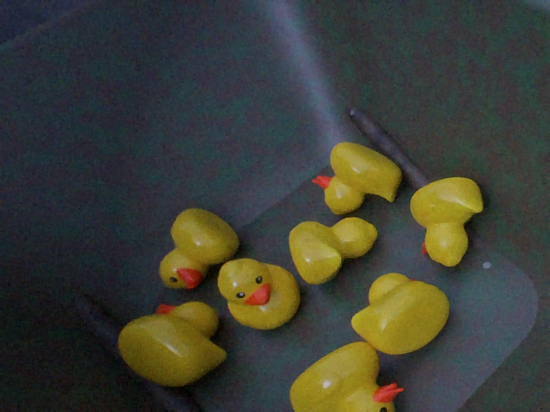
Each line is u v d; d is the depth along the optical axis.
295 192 0.676
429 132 0.600
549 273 0.528
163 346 0.478
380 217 0.627
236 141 0.650
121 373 0.517
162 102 0.602
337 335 0.538
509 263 0.559
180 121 0.615
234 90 0.641
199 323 0.529
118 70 0.575
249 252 0.625
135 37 0.579
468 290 0.547
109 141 0.580
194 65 0.614
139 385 0.513
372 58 0.624
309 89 0.681
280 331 0.552
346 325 0.544
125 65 0.578
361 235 0.565
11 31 1.865
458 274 0.561
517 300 0.531
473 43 0.488
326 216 0.642
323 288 0.577
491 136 0.524
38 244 0.552
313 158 0.694
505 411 0.439
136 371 0.495
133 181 0.598
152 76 0.593
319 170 0.694
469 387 0.483
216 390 0.521
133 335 0.480
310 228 0.539
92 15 0.556
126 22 0.573
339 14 0.632
